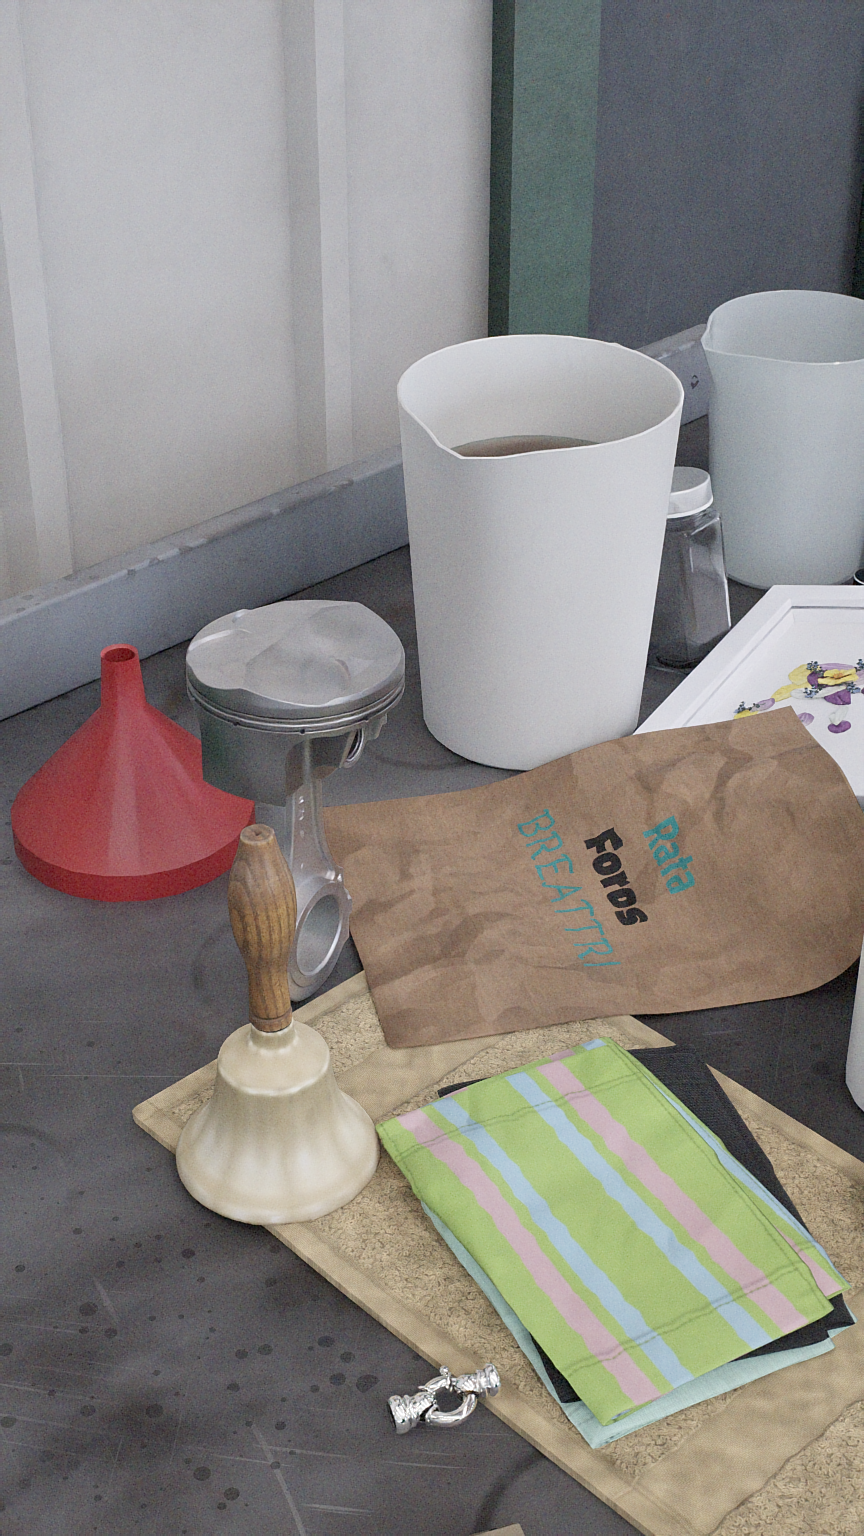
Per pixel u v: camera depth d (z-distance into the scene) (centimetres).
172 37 122.3
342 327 138.3
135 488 133.7
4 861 106.5
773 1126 89.9
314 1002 96.7
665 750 109.1
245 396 137.0
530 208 145.2
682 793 105.3
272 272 134.4
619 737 113.9
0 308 120.4
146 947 100.8
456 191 142.6
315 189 132.4
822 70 164.2
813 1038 95.2
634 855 104.9
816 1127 90.5
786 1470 75.4
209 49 124.4
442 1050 94.0
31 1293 82.9
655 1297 80.4
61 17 116.8
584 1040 94.5
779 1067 93.6
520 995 96.8
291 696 86.1
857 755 107.5
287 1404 78.4
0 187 116.7
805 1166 87.9
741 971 98.9
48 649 117.4
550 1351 78.0
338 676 87.8
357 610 92.0
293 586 128.6
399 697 89.2
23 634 115.8
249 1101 84.4
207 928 102.0
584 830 106.7
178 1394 78.8
